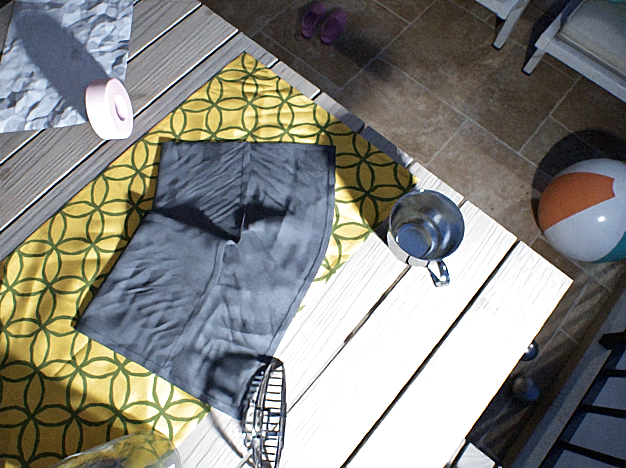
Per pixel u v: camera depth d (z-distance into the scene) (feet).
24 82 1.692
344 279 1.434
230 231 1.441
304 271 1.435
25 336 1.361
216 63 1.727
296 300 1.403
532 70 4.617
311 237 1.466
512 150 4.363
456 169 4.282
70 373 1.323
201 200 1.511
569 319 3.791
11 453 1.246
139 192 1.532
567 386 3.415
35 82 1.691
